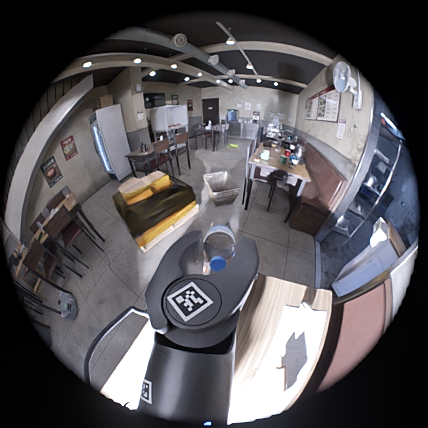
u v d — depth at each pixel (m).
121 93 1.349
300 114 2.741
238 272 0.092
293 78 1.431
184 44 0.489
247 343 0.264
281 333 0.267
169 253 0.112
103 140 1.690
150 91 2.354
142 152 1.718
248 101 3.925
